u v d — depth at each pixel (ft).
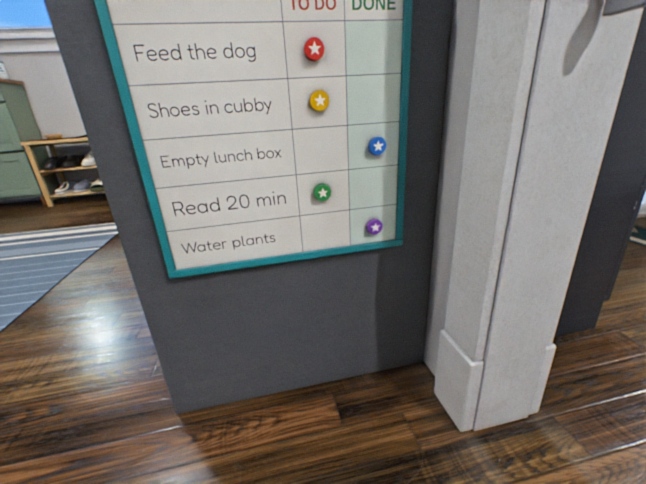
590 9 1.203
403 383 2.399
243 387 2.301
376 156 1.840
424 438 1.996
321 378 2.424
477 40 1.456
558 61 1.252
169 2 1.395
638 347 2.593
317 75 1.622
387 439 2.004
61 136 8.640
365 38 1.606
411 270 2.233
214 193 1.728
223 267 1.876
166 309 1.959
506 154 1.379
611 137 2.137
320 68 1.613
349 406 2.242
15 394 2.524
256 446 2.012
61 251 5.310
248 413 2.238
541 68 1.248
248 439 2.059
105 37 1.382
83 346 3.020
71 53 1.422
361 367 2.468
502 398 1.958
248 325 2.122
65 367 2.772
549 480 1.737
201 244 1.815
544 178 1.437
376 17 1.582
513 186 1.442
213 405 2.304
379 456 1.910
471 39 1.584
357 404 2.253
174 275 1.832
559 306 1.793
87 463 1.976
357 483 1.780
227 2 1.437
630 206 2.396
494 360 1.815
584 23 1.218
